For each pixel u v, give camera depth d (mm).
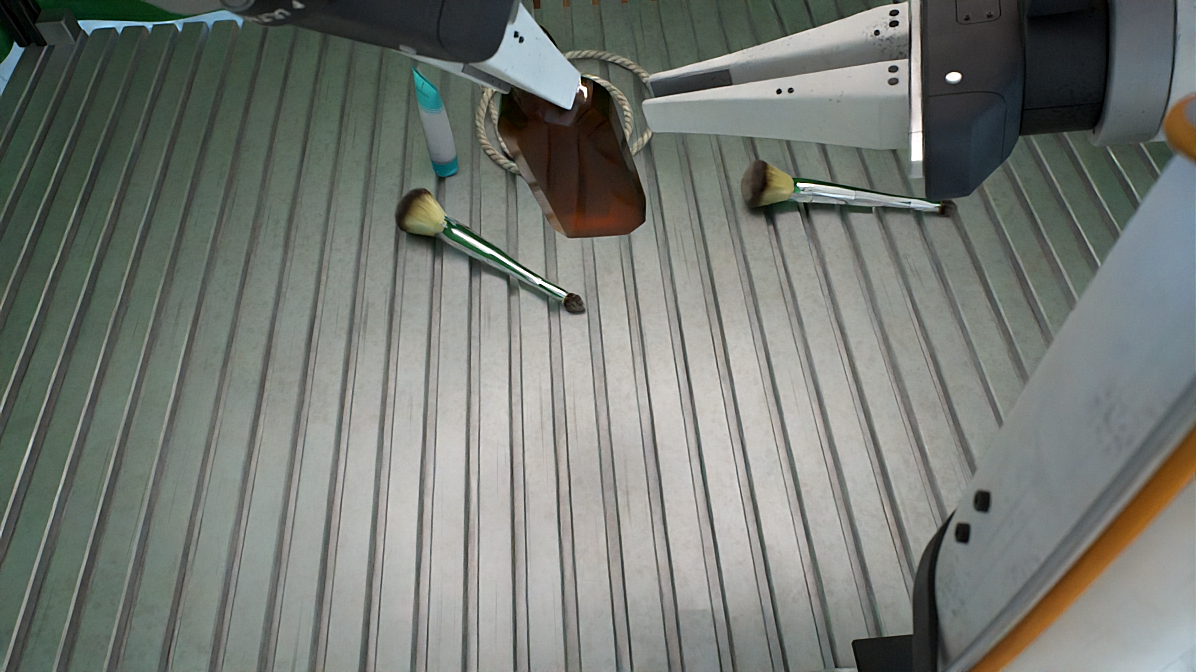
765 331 698
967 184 351
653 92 429
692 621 566
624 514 610
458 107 862
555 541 599
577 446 641
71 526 612
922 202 758
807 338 694
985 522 229
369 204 804
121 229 775
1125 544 160
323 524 609
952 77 342
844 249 747
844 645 555
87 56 919
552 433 648
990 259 738
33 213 788
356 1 262
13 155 833
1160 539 165
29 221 782
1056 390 194
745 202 781
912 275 729
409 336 702
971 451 634
